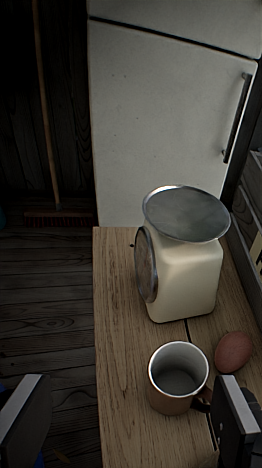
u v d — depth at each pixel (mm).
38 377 91
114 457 370
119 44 788
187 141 1112
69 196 1729
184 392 449
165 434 409
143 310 516
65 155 1526
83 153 1555
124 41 786
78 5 1047
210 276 468
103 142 1005
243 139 1818
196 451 409
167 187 444
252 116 1712
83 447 1017
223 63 926
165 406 384
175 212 421
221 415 107
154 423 413
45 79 1213
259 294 555
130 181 1167
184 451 404
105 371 432
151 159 1122
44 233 1505
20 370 1088
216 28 836
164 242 423
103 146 1016
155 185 1222
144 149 1079
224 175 1297
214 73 943
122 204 1241
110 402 409
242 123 1729
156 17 765
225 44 881
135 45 804
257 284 560
